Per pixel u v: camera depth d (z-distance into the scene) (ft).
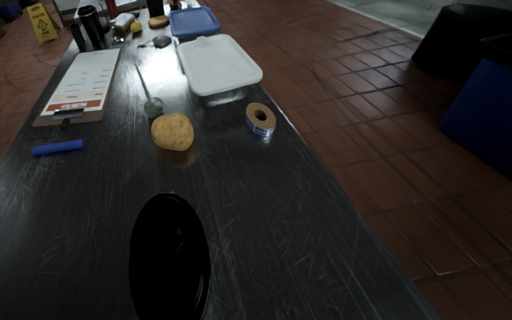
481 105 2.676
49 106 1.830
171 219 0.663
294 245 0.854
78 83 2.047
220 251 0.876
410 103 3.658
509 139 2.510
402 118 3.460
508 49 2.548
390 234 2.363
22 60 7.665
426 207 2.500
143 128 1.474
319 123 3.631
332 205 0.941
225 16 7.888
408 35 5.191
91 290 0.844
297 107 3.985
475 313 1.864
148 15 3.291
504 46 2.530
